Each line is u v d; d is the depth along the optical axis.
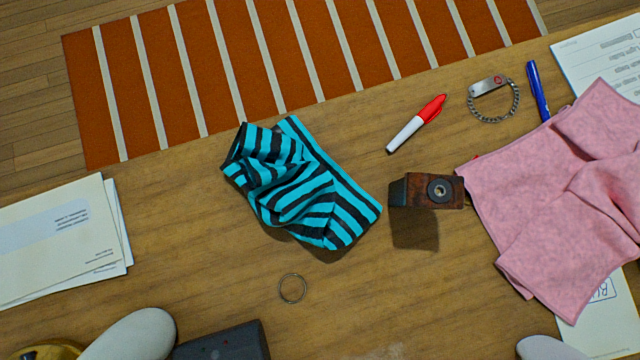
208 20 1.297
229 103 1.242
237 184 0.397
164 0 1.317
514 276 0.363
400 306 0.373
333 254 0.383
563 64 0.413
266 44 1.279
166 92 1.251
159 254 0.384
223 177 0.398
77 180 0.392
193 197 0.395
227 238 0.387
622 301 0.370
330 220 0.370
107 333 0.302
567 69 0.412
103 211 0.387
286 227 0.378
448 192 0.292
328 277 0.379
